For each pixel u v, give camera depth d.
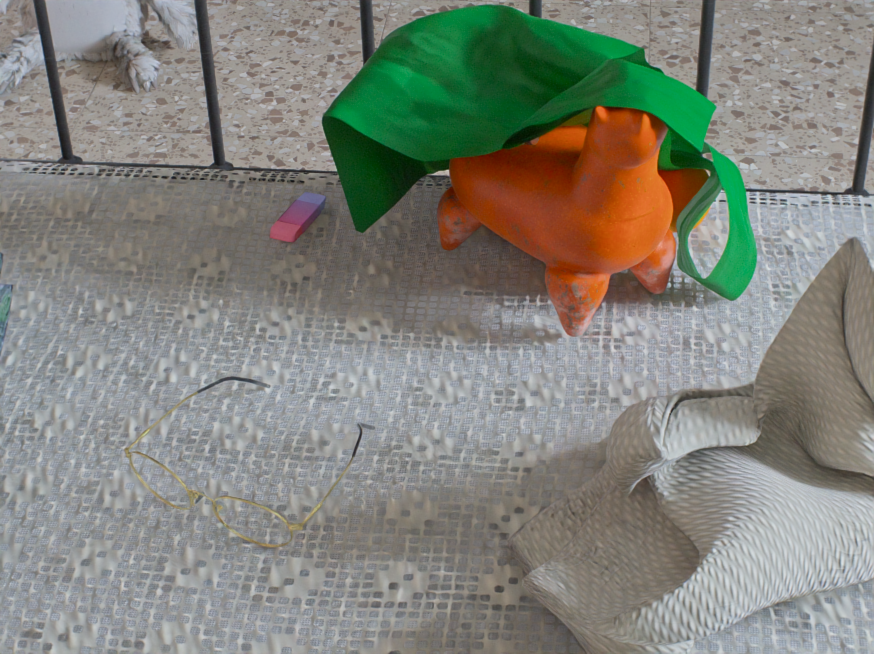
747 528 0.935
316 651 1.010
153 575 1.059
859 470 0.999
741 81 2.502
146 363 1.200
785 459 1.033
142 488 1.107
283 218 1.313
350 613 1.032
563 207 1.155
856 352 0.992
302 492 1.110
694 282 1.256
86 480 1.125
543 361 1.192
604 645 0.965
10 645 1.019
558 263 1.177
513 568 1.045
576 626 0.975
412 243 1.314
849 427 1.001
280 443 1.133
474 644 1.011
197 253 1.310
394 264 1.295
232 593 1.047
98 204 1.348
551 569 0.996
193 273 1.278
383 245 1.314
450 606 1.023
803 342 1.019
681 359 1.187
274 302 1.250
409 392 1.173
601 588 0.973
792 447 1.041
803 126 2.407
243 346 1.212
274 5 2.711
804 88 2.484
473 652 0.994
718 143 2.380
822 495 0.987
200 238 1.324
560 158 1.177
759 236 1.296
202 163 2.374
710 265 1.271
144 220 1.345
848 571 0.980
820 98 2.462
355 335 1.220
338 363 1.197
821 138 2.383
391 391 1.174
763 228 1.318
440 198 1.264
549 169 1.173
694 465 1.012
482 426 1.146
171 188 1.379
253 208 1.355
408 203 1.355
